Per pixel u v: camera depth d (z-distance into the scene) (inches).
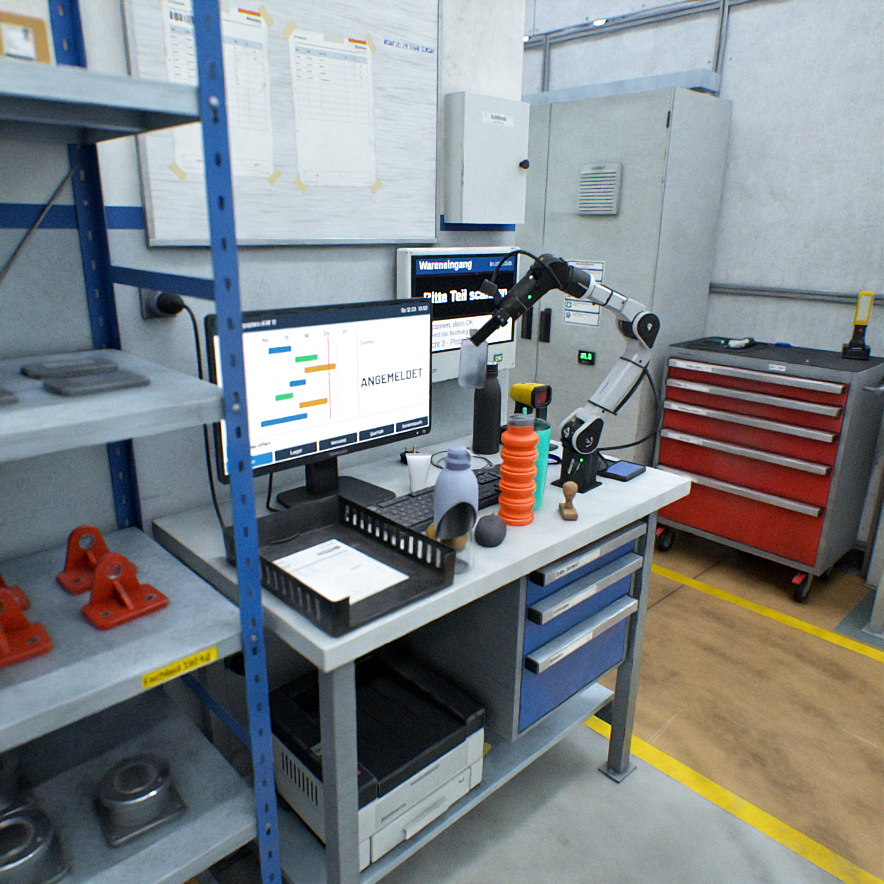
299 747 57.15
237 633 41.38
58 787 48.23
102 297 50.20
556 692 64.67
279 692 62.83
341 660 40.89
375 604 44.34
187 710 63.22
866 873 66.04
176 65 49.71
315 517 54.56
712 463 118.24
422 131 65.85
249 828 45.51
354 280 65.05
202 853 43.37
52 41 44.83
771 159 120.41
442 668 66.53
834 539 110.40
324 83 57.86
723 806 73.46
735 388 113.14
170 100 32.12
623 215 118.79
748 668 96.59
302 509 53.58
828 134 113.48
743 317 129.14
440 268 68.78
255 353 51.55
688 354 117.52
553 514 58.95
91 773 49.49
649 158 113.46
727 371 111.87
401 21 61.57
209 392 38.37
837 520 109.11
